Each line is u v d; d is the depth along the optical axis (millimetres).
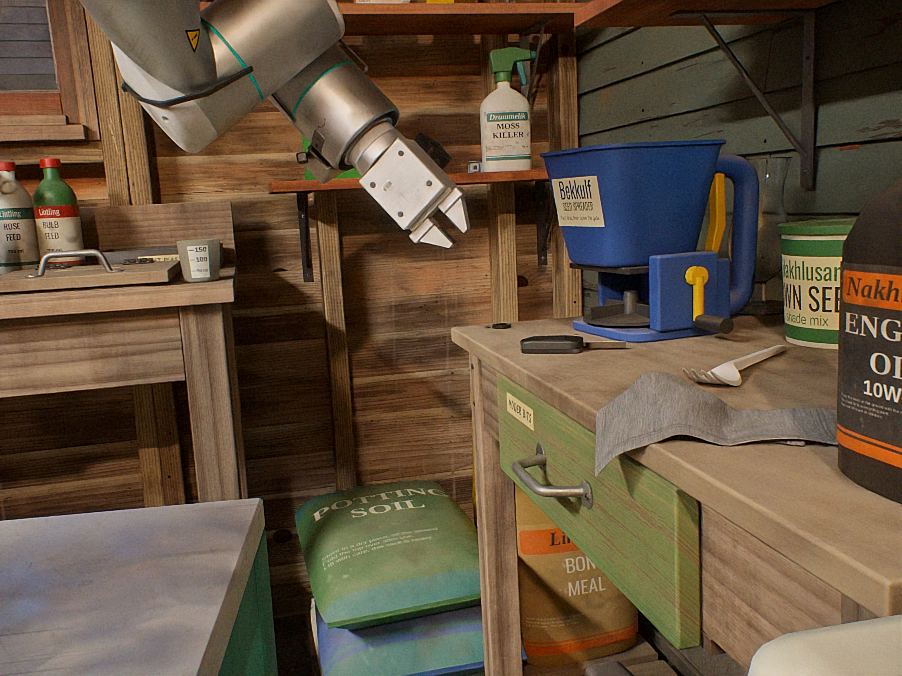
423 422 2087
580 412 710
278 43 840
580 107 1976
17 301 1245
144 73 799
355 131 918
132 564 367
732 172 1057
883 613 377
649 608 624
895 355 443
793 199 1232
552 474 810
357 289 2002
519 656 1194
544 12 1700
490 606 1173
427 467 2109
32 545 395
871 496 471
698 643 589
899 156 1039
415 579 1428
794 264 891
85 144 1738
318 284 1979
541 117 2042
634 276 1121
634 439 598
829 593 452
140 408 1839
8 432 1874
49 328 1297
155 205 1761
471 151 2014
